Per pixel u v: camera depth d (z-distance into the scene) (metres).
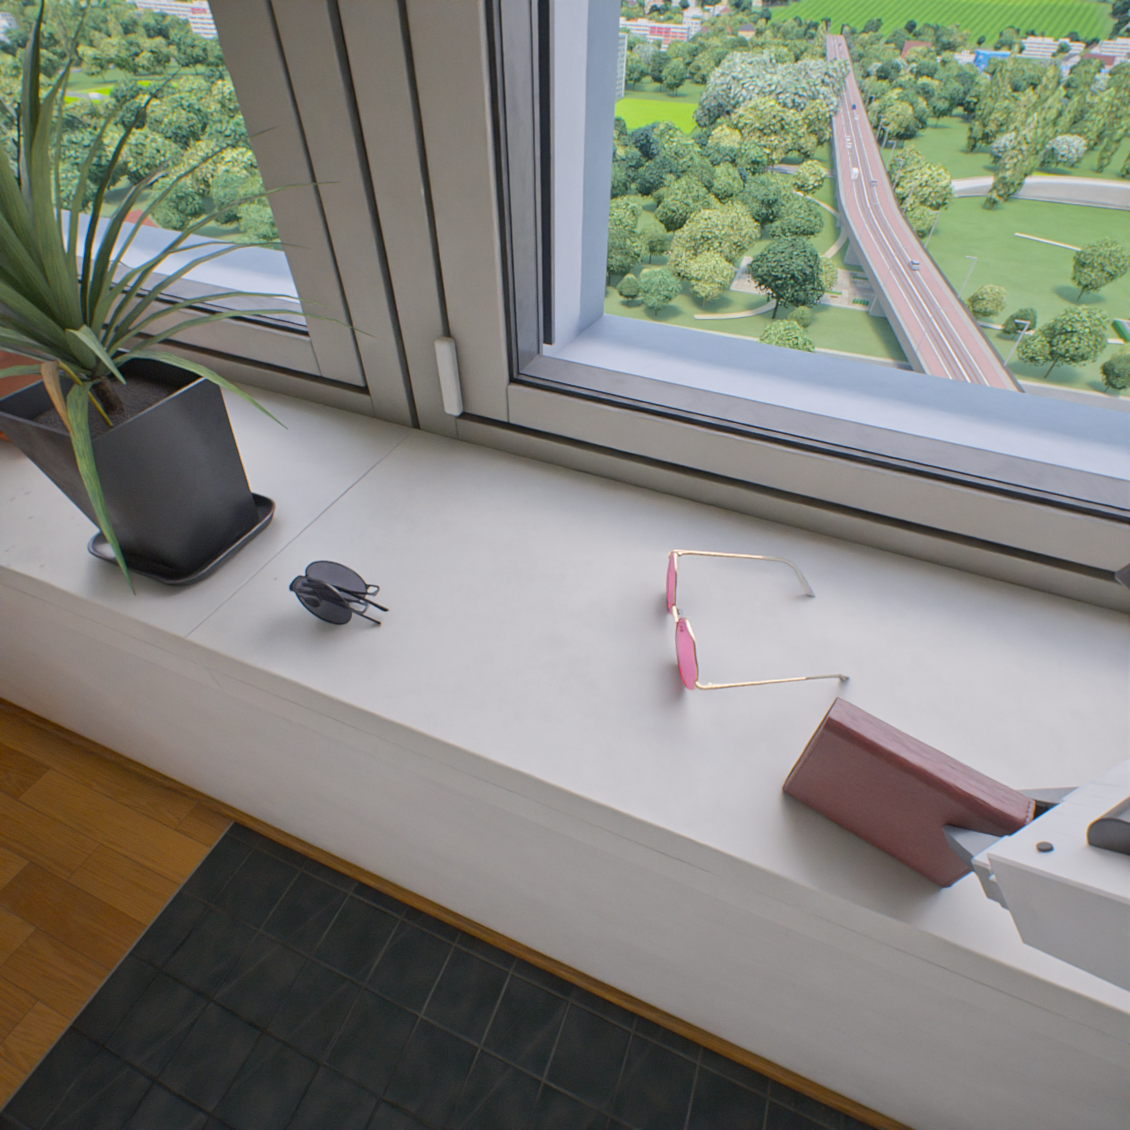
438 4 0.408
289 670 0.453
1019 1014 0.368
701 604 0.512
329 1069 0.824
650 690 0.450
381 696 0.440
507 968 0.911
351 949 0.923
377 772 0.587
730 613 0.506
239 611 0.492
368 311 0.603
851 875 0.362
